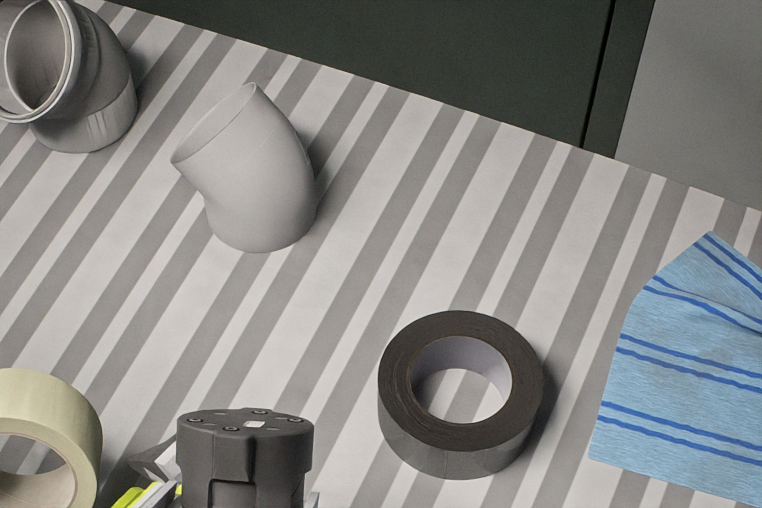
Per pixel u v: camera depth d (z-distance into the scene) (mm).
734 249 982
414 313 950
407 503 878
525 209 997
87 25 924
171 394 915
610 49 1219
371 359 931
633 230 990
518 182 1010
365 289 960
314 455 894
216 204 930
